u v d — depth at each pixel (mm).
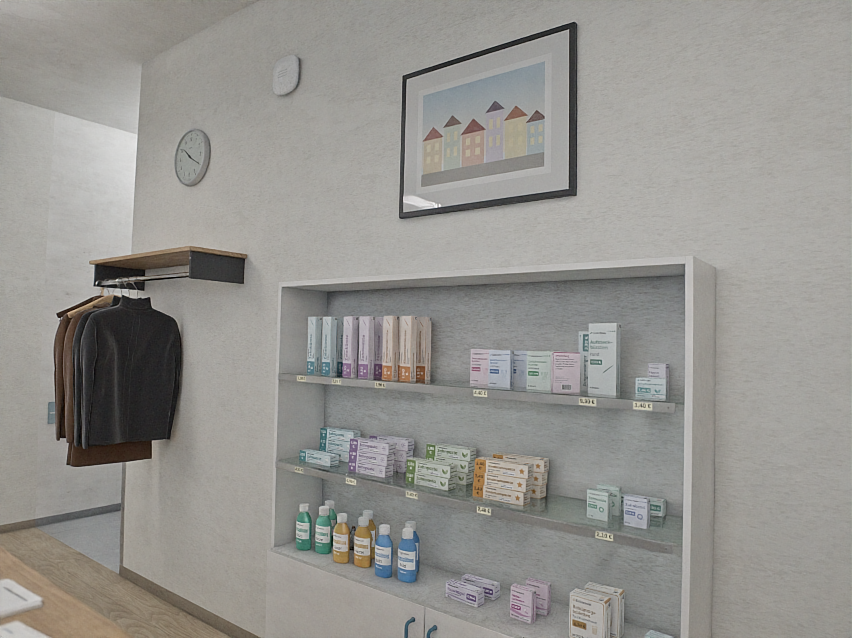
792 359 1473
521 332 1920
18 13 2989
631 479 1686
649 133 1715
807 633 1419
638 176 1729
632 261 1477
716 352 1581
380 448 2016
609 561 1712
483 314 2009
